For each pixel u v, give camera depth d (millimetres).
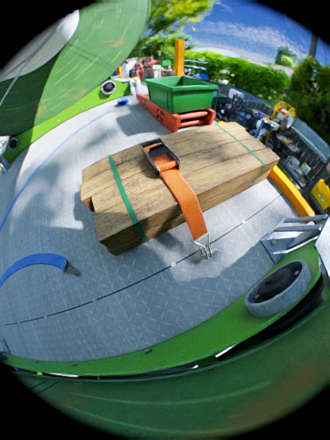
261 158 465
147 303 381
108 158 442
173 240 475
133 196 372
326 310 97
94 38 375
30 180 621
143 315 362
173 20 2103
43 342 233
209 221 508
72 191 564
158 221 391
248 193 569
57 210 517
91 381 145
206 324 312
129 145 702
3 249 390
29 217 496
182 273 427
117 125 825
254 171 451
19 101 412
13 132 606
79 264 421
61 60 400
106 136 762
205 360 250
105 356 274
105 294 384
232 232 490
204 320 358
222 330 231
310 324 105
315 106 1558
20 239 436
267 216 521
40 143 858
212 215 519
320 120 1720
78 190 566
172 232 487
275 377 59
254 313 208
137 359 227
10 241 421
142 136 741
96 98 1017
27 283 347
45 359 183
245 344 273
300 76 1493
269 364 91
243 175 430
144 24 421
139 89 1126
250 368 106
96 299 372
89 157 670
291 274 206
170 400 85
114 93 1080
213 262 443
